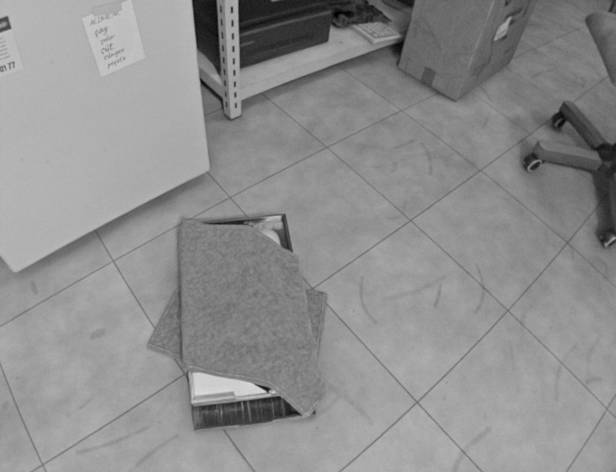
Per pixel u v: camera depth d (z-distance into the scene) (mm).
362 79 1448
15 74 593
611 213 1084
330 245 1022
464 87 1387
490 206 1135
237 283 805
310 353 763
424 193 1144
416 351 876
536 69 1638
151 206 1056
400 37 1459
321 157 1197
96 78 700
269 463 729
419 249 1032
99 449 713
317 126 1276
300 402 758
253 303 776
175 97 849
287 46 1296
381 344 882
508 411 804
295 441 756
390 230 1061
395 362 859
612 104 1556
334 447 753
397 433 773
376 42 1415
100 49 666
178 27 737
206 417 764
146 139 875
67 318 862
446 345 887
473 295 965
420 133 1295
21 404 742
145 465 707
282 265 864
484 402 815
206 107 1300
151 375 808
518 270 1015
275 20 1227
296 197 1103
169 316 882
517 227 1098
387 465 737
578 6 2246
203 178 1122
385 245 1033
